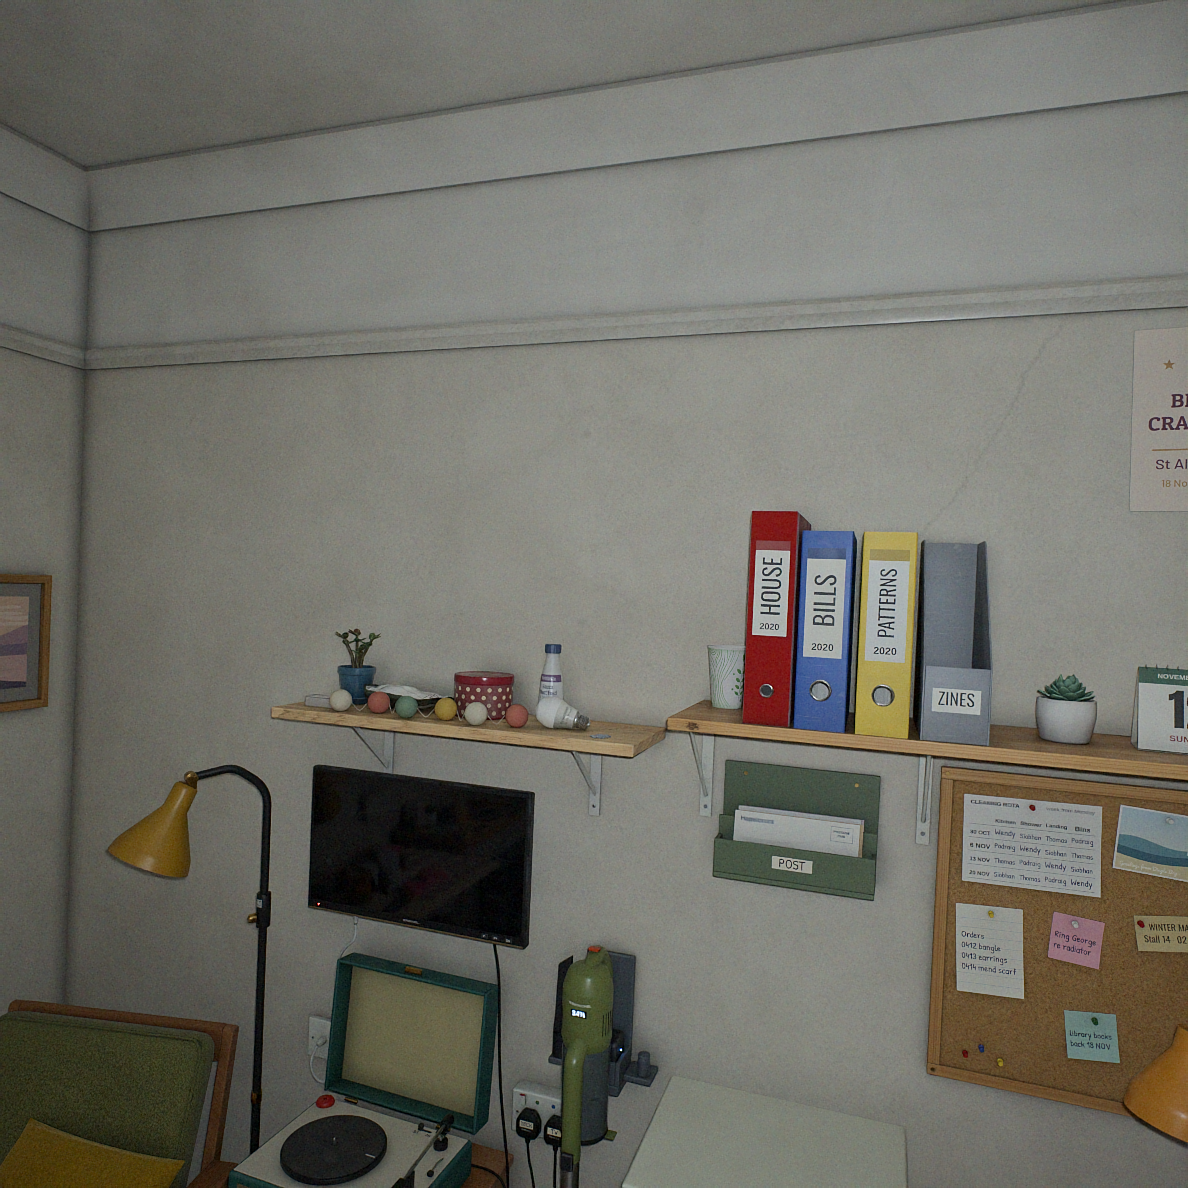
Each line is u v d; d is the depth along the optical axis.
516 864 1.715
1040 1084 1.487
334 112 1.794
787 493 1.640
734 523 1.674
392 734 1.922
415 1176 1.607
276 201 2.016
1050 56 1.451
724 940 1.681
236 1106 2.072
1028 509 1.504
